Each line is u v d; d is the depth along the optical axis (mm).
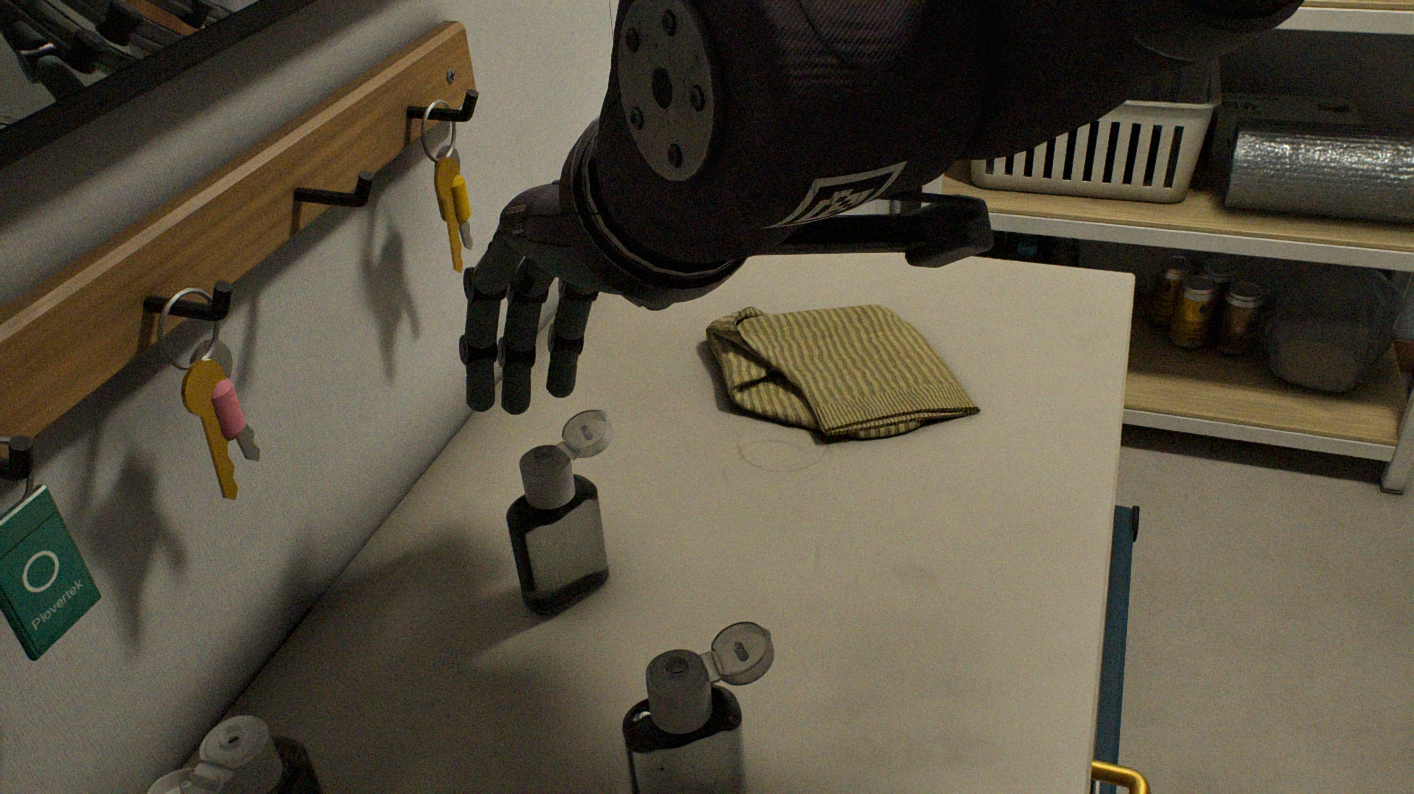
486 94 651
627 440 652
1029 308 740
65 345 386
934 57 280
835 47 265
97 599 394
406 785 474
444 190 560
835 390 664
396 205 584
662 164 296
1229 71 1977
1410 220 1735
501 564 576
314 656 534
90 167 405
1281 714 1562
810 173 278
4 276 379
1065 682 497
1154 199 1820
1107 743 1380
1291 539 1828
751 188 275
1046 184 1859
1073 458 617
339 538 578
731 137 275
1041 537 570
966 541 571
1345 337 2094
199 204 435
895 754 472
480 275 497
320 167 498
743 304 764
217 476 440
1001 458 621
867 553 568
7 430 369
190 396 418
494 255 481
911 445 634
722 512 598
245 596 516
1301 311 2173
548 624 542
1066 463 614
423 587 566
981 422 647
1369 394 1954
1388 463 1889
